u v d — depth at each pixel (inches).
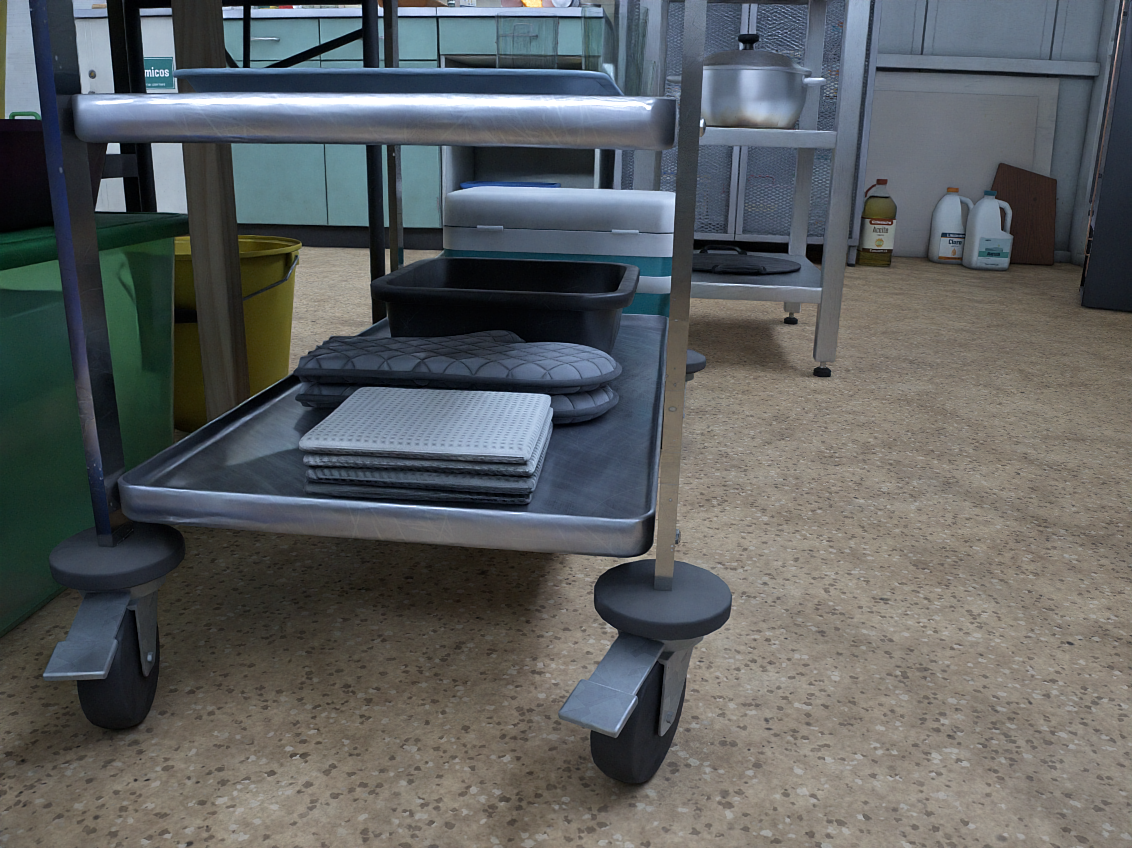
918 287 115.45
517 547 24.06
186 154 36.56
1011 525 42.07
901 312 97.11
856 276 123.74
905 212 147.52
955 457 51.35
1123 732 26.84
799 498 44.87
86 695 24.24
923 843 22.44
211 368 39.22
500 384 32.02
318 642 31.09
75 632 23.91
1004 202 134.09
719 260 79.72
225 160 37.25
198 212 37.23
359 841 22.20
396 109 21.07
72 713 26.72
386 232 141.44
